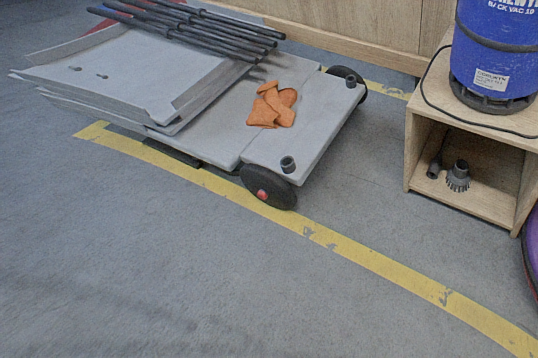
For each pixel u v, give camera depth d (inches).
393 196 44.58
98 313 37.82
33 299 39.73
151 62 48.38
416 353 33.39
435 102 34.10
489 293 36.62
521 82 29.27
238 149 42.45
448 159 45.86
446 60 38.91
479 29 27.37
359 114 55.06
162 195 45.69
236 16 56.06
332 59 65.63
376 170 47.43
